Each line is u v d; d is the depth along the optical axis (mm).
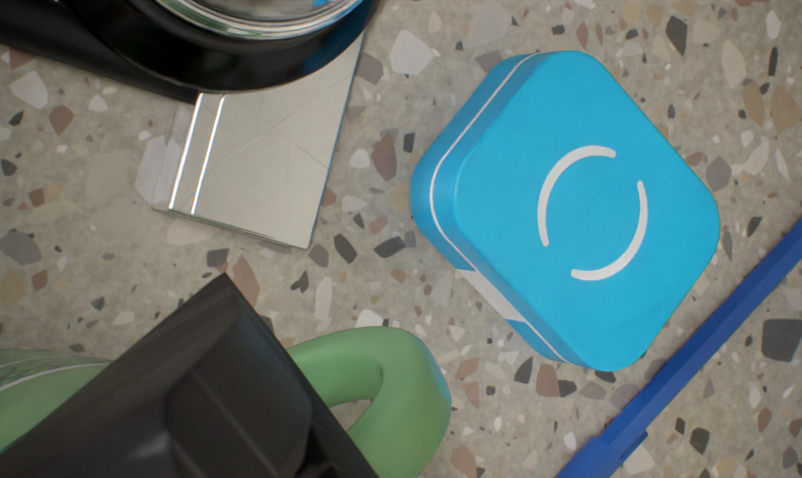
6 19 327
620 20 412
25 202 342
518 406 403
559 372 409
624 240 389
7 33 328
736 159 432
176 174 345
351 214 378
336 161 376
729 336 425
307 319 374
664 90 420
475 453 398
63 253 346
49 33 331
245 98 351
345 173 377
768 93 436
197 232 360
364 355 317
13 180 340
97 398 98
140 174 353
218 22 322
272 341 125
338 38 351
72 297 348
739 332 436
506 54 396
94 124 348
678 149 423
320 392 331
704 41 425
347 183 377
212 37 334
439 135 387
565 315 382
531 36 399
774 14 436
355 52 363
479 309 396
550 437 408
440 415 293
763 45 435
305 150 359
